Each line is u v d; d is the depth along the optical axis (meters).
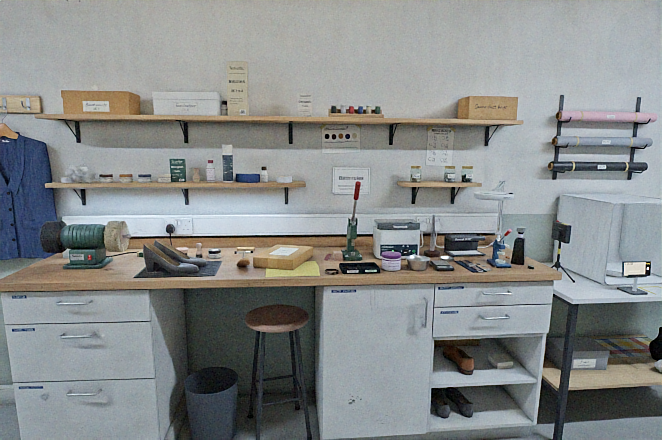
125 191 2.252
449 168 2.271
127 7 2.100
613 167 2.390
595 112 2.334
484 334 1.946
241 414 2.315
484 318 1.894
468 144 2.375
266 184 2.145
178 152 2.243
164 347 1.989
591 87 2.383
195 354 2.443
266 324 1.978
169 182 2.143
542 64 2.335
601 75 2.376
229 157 2.147
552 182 2.459
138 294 1.770
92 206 2.250
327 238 2.375
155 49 2.146
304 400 2.087
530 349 2.100
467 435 2.111
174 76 2.176
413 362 1.938
